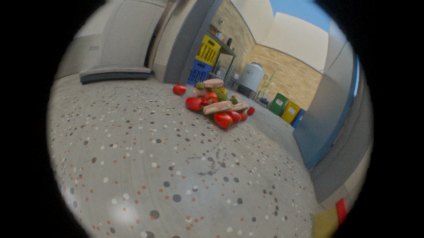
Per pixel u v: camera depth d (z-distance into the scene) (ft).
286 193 0.488
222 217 0.297
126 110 0.637
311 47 5.320
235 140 0.912
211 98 1.032
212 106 0.944
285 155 1.069
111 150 0.325
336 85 0.650
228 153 0.707
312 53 5.718
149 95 1.063
